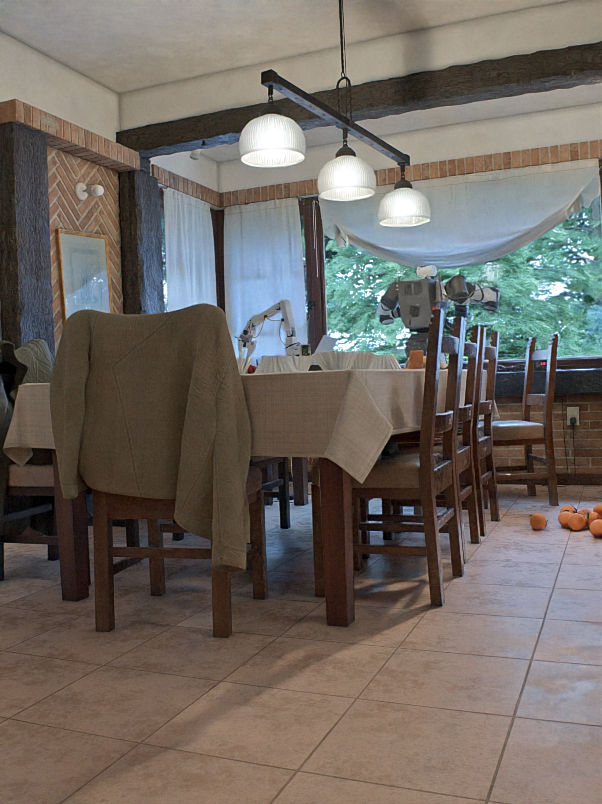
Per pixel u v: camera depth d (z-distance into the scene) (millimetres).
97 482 2287
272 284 5785
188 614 2488
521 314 9797
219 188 5930
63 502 2677
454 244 5223
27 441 2629
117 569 2427
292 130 2990
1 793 1388
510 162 5074
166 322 2201
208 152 5657
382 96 4181
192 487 2134
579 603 2428
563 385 4883
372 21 4013
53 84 4304
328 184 3454
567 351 10374
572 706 1672
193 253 5582
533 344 4594
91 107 4622
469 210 5213
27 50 4110
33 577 3054
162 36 4091
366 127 5227
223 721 1676
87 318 2265
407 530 2911
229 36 4129
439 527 2581
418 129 5306
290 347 2960
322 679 1898
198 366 2152
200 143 4699
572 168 4959
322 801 1333
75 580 2673
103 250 4666
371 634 2223
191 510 2138
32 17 3796
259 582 2627
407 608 2463
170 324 2200
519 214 5110
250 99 4532
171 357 2204
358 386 2166
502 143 5109
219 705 1763
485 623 2276
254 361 5902
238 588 2788
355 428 2142
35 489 2932
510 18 3946
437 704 1720
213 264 5838
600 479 4926
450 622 2301
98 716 1721
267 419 2284
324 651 2097
